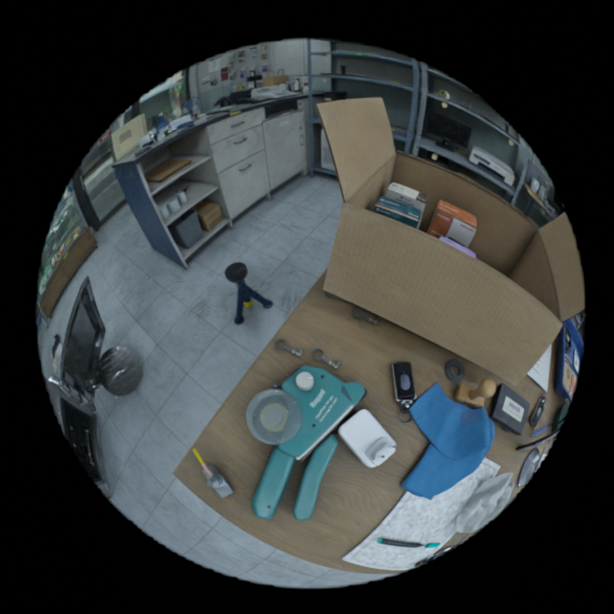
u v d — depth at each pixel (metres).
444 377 0.366
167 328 1.266
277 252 1.562
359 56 0.882
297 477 0.292
